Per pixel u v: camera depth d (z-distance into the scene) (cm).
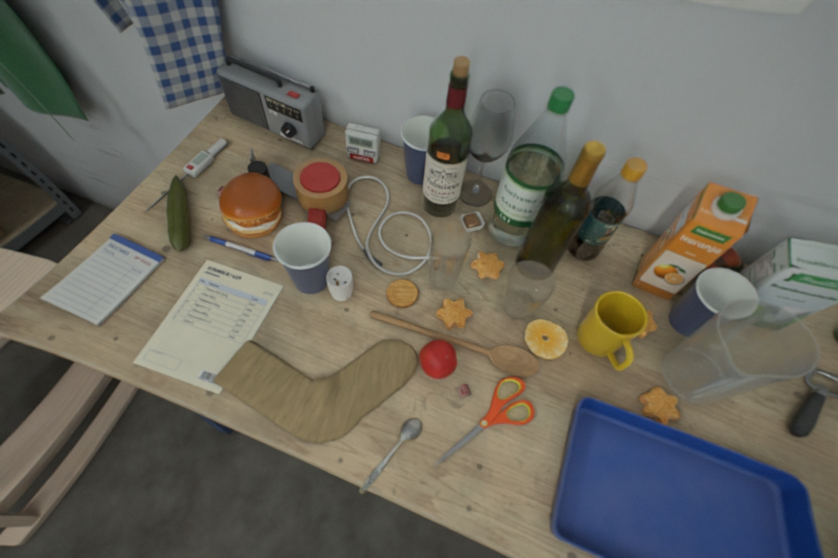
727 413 80.5
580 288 90.4
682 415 79.8
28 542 146.0
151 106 130.7
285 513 150.4
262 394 76.4
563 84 79.6
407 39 84.1
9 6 122.6
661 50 70.3
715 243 75.1
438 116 79.3
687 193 87.4
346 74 95.5
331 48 91.9
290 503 151.8
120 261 86.4
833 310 91.1
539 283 90.4
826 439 79.8
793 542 71.5
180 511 149.4
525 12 72.9
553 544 69.5
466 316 85.0
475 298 88.0
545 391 80.3
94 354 79.0
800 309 81.7
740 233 72.5
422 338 83.5
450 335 84.1
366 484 71.7
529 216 84.3
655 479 74.5
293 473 156.0
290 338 82.1
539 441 76.3
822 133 72.8
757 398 82.1
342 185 91.3
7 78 128.4
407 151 92.9
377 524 150.4
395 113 98.6
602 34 71.3
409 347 81.7
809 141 74.0
